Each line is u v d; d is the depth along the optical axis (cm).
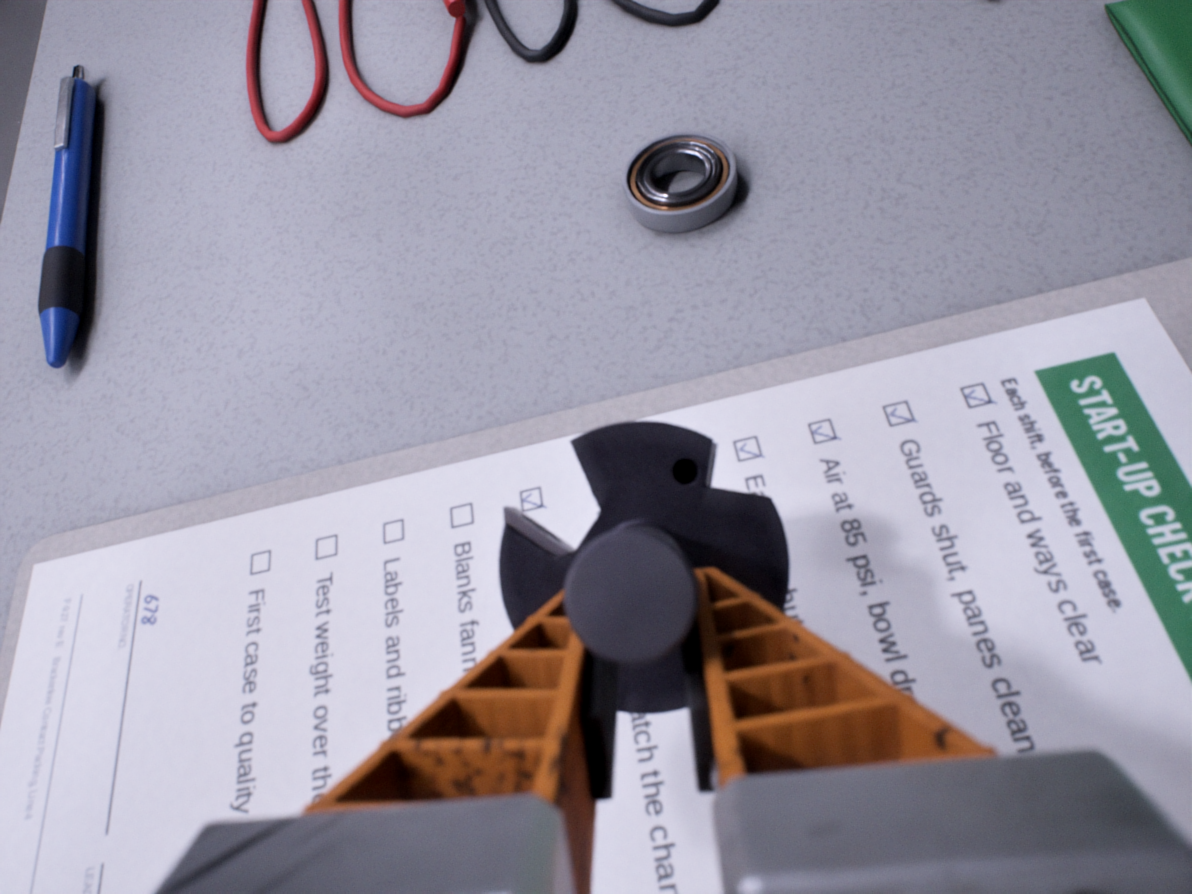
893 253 21.4
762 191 23.3
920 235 21.5
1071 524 17.0
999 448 18.1
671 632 7.6
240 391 23.8
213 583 20.5
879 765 5.8
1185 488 16.9
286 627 19.5
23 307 27.5
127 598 20.8
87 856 17.9
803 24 26.2
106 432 24.1
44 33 35.8
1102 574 16.4
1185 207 20.3
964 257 20.9
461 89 28.2
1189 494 16.8
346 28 30.8
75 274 26.6
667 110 25.7
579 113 26.4
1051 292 19.6
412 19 30.7
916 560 17.3
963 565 17.0
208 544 21.1
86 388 25.1
